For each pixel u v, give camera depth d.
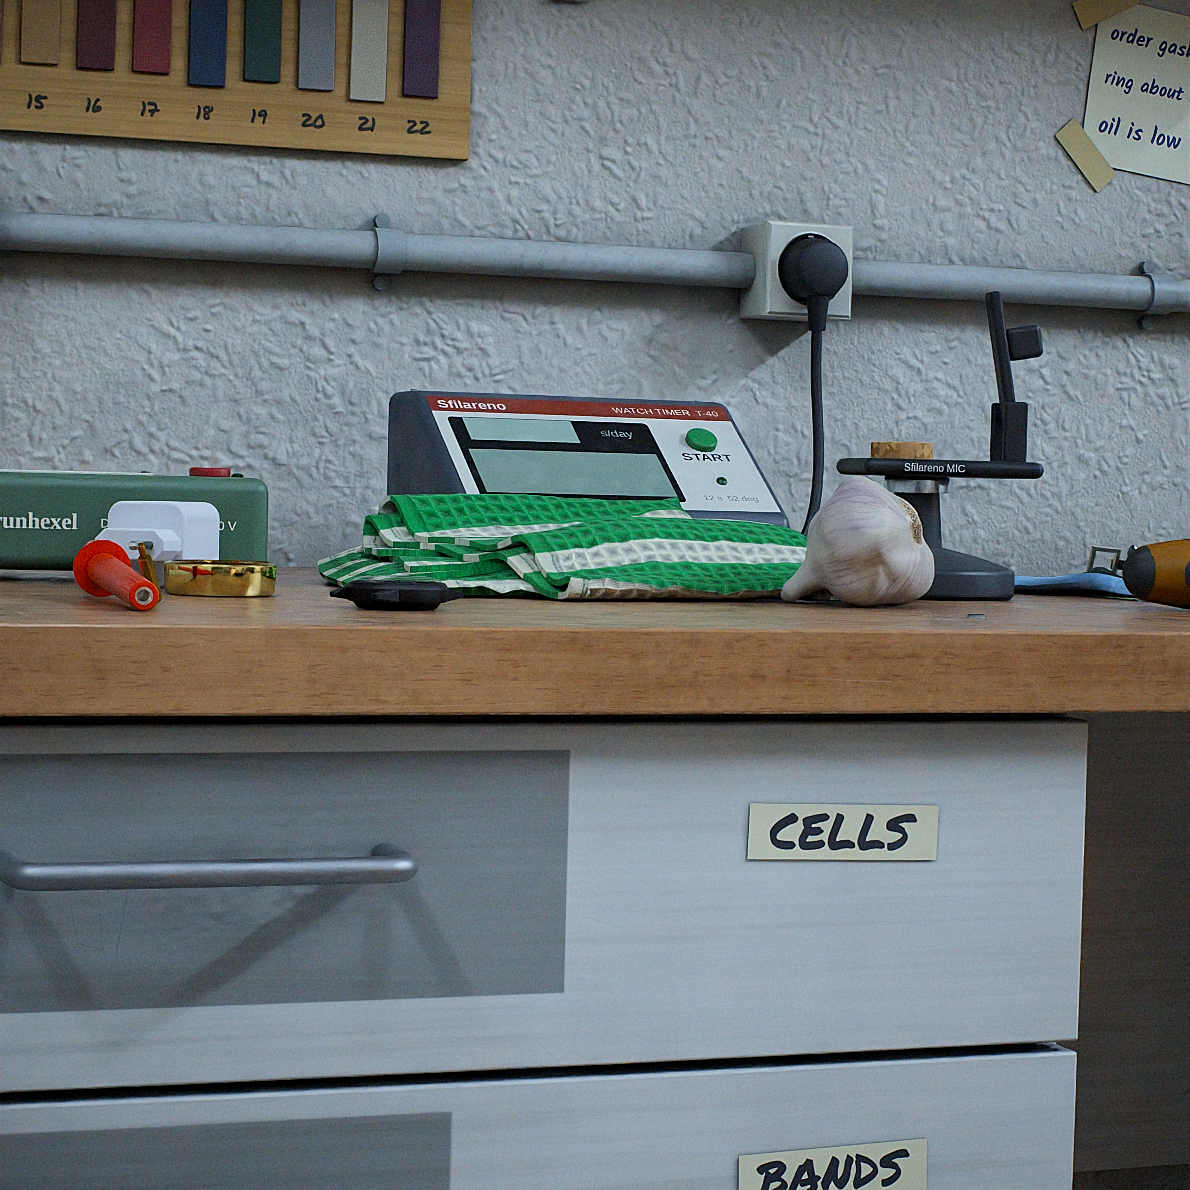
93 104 1.507
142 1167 0.914
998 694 0.998
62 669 0.884
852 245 1.628
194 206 1.535
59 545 1.234
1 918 0.895
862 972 1.001
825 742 0.992
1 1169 0.898
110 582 1.018
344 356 1.568
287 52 1.543
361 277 1.569
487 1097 0.954
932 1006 1.011
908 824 1.004
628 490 1.404
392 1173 0.943
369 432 1.575
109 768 0.905
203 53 1.524
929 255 1.690
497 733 0.950
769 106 1.650
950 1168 1.016
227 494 1.246
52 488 1.232
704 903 0.979
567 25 1.605
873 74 1.672
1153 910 1.725
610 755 0.964
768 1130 0.991
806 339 1.664
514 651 0.935
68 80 1.502
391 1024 0.941
